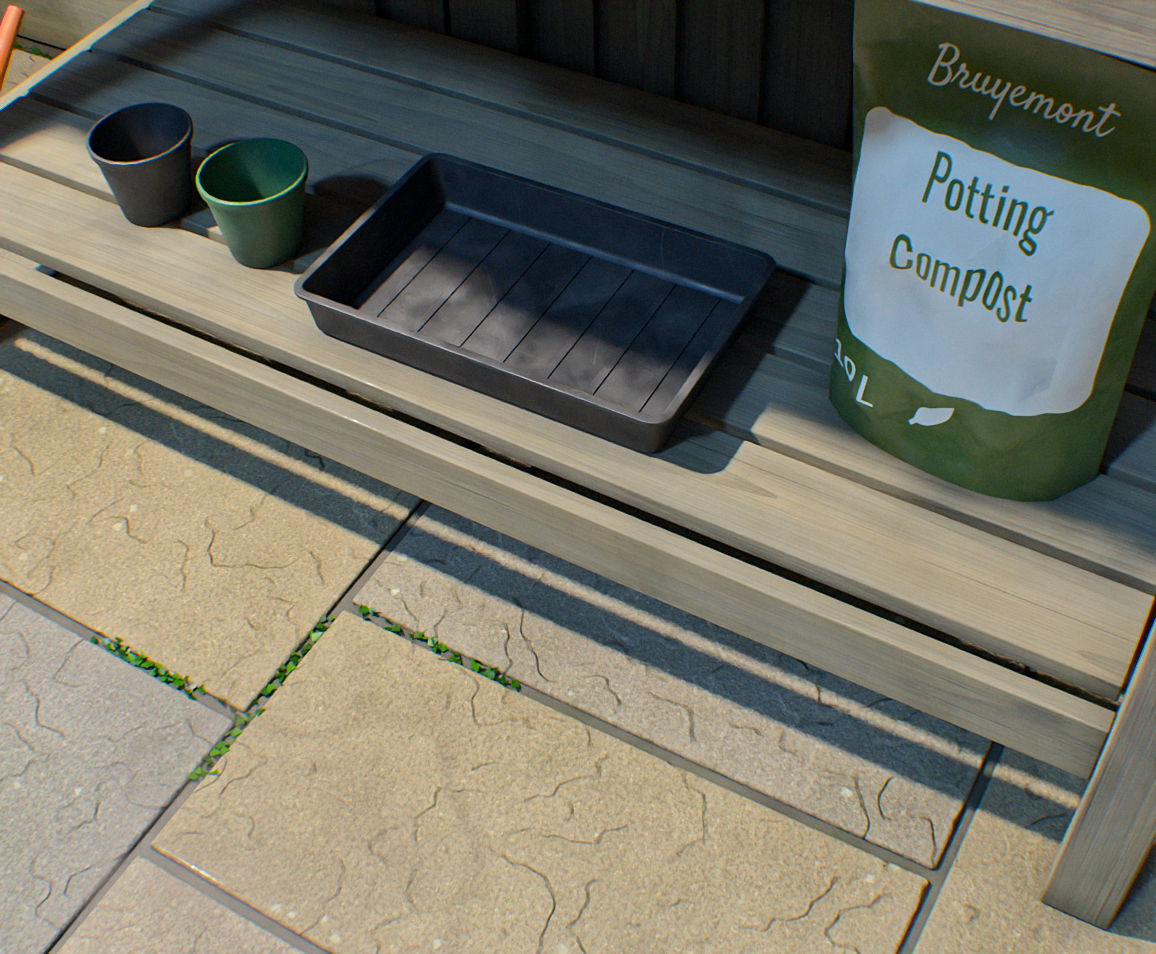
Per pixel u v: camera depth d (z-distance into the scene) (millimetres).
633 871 1218
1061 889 1155
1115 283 1013
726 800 1262
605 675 1357
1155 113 955
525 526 1246
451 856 1232
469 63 1629
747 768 1284
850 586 1125
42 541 1485
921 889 1197
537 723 1322
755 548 1154
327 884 1216
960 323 1080
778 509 1168
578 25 1644
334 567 1453
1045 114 998
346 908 1201
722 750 1298
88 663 1378
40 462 1562
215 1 1749
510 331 1316
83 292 1409
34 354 1682
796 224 1415
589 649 1377
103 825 1258
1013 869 1205
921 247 1062
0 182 1508
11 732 1325
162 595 1433
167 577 1449
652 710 1329
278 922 1196
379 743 1311
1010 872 1204
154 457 1562
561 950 1171
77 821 1260
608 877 1215
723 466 1202
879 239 1088
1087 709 1053
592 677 1356
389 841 1243
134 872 1226
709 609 1189
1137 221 989
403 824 1254
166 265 1401
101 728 1327
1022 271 1030
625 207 1440
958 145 1038
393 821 1257
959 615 1091
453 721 1326
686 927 1182
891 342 1138
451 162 1414
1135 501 1162
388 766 1295
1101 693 1057
